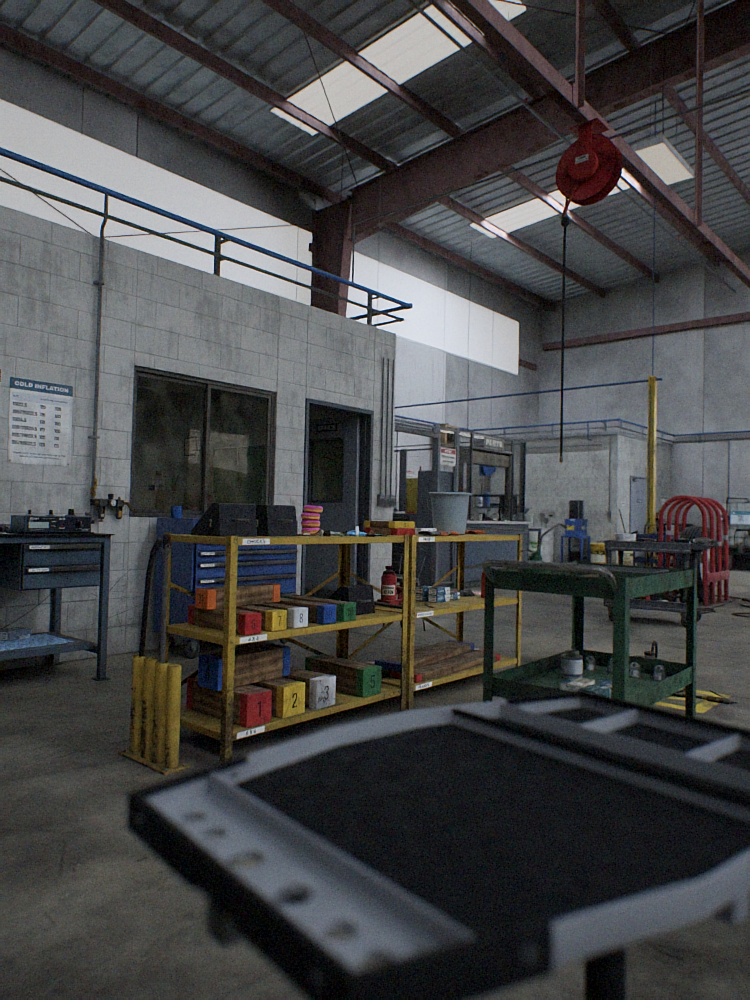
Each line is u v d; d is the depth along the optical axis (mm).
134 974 1621
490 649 2322
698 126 6945
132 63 10214
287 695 3279
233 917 566
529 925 516
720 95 11466
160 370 5528
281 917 519
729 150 13077
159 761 2959
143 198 11356
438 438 10341
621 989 932
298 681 3387
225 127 11807
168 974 1624
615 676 2063
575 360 20391
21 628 4570
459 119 11835
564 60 10469
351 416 7444
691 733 1084
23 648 4243
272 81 10737
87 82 10249
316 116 11514
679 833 740
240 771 859
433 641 6091
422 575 10517
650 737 1070
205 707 3300
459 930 518
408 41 9900
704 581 9203
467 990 487
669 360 18663
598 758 918
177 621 5155
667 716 1112
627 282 19429
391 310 7817
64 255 4950
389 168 12917
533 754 980
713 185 14299
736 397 17568
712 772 896
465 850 691
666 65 9781
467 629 6796
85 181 4947
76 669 4710
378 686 3756
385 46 9981
